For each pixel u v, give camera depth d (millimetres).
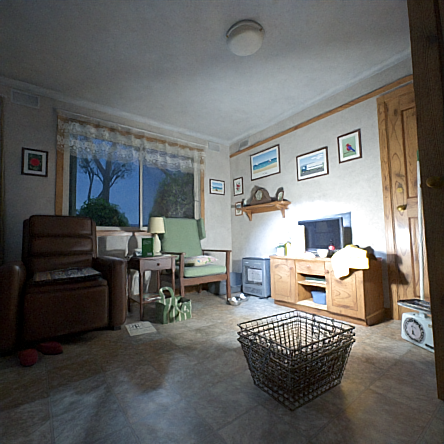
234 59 2235
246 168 3847
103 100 2841
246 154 3853
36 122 2582
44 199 2582
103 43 2024
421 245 1958
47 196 2600
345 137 2598
